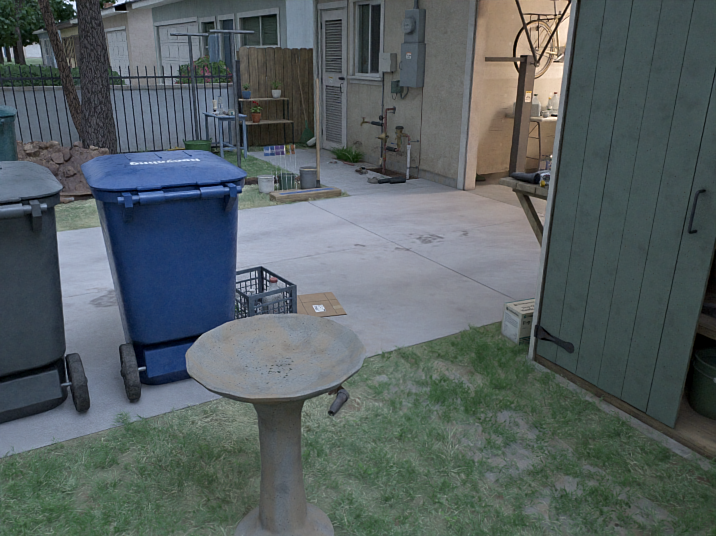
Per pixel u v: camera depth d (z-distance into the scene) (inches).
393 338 128.71
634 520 78.53
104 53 288.49
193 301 103.09
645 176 91.69
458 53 256.35
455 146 267.94
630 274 96.76
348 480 86.74
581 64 98.28
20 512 79.76
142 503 81.98
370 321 136.72
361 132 334.97
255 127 382.01
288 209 232.78
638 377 98.62
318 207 236.37
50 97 327.81
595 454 91.38
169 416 100.89
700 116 83.07
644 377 97.64
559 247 108.58
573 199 104.14
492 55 285.79
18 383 95.04
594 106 97.45
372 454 90.12
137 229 94.00
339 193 256.63
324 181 283.70
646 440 96.52
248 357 70.25
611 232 98.61
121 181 90.40
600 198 99.33
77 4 278.25
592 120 98.20
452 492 84.64
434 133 279.28
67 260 174.06
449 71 263.20
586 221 102.52
